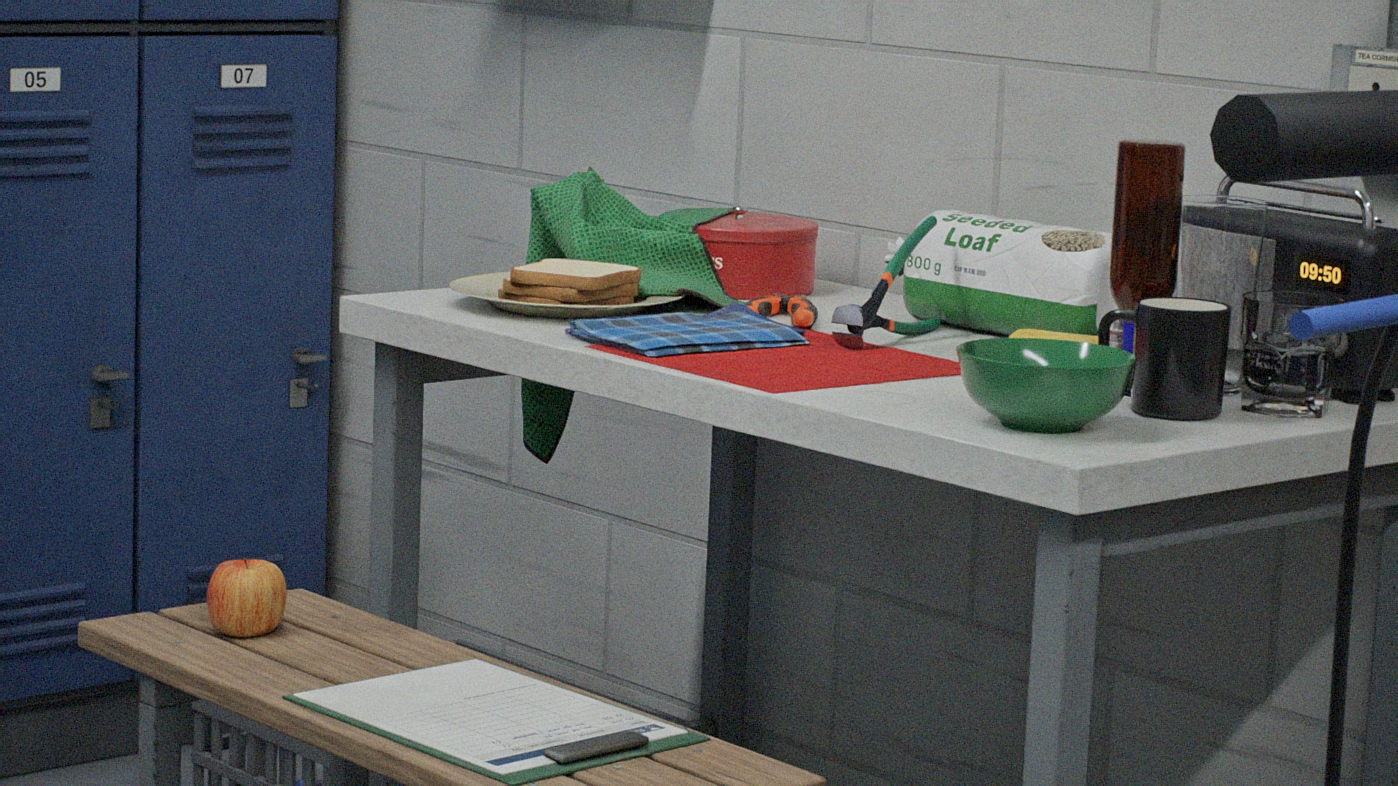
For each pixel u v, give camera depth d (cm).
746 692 353.4
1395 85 273.6
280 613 291.7
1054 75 310.0
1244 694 298.2
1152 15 299.8
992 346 258.2
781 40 339.8
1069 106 308.8
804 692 345.9
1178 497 244.6
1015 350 259.1
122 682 393.7
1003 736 323.1
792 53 338.6
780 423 261.2
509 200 379.0
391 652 288.0
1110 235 293.7
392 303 305.5
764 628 350.1
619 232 316.4
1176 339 256.8
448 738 259.2
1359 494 132.1
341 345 409.0
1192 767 304.0
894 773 336.0
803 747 346.8
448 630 396.2
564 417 330.9
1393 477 270.0
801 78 337.9
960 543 325.5
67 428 380.0
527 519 381.7
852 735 340.6
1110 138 305.1
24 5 366.7
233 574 289.5
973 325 301.5
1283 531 293.0
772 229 318.2
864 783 339.8
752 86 344.0
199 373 391.7
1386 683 276.4
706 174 351.1
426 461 396.7
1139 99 301.9
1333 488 264.2
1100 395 247.3
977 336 300.6
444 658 286.7
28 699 384.7
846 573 339.1
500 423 384.2
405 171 394.9
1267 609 295.2
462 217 386.5
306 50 394.8
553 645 379.9
